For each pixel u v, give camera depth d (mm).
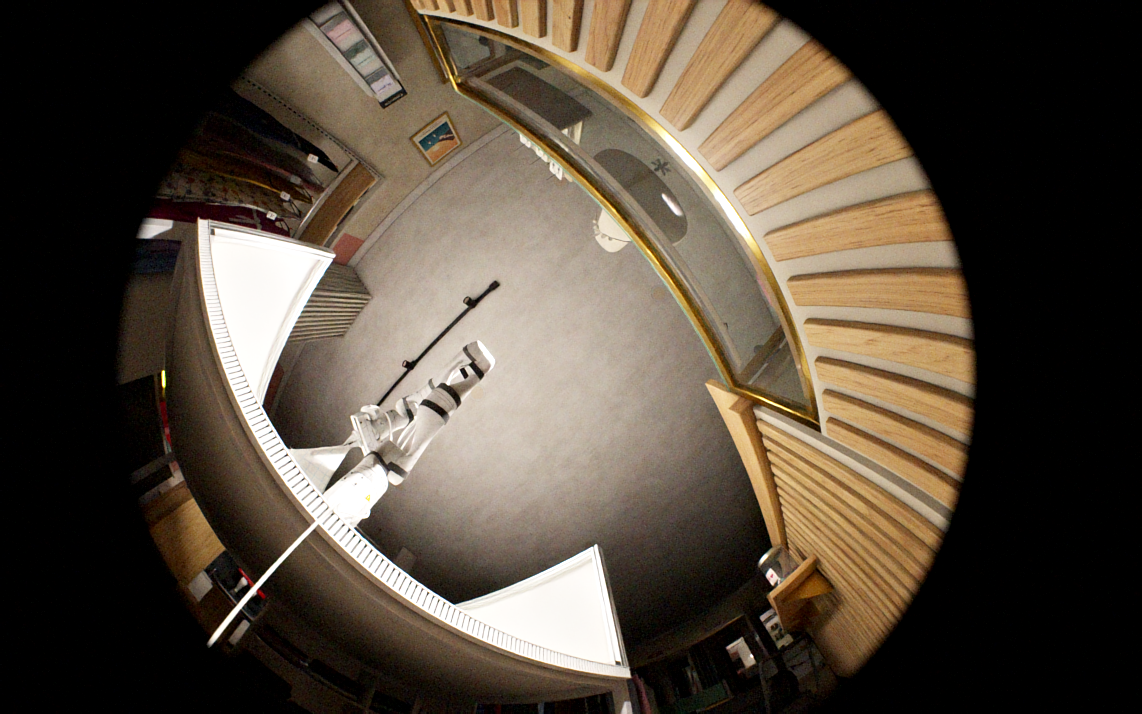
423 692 542
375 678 514
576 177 369
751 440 408
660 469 2703
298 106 407
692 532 2937
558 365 2473
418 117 1211
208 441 258
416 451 614
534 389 2517
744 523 2966
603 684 360
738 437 568
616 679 385
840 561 188
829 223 80
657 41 61
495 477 2710
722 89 73
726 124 94
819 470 236
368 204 1725
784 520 449
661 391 2524
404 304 2350
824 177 60
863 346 100
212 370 195
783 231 127
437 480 2730
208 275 187
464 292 2337
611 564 3020
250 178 396
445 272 2296
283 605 434
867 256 66
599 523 2847
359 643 412
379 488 472
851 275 86
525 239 2242
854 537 154
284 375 2421
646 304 2358
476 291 2337
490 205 2167
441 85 1016
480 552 2963
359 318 2367
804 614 346
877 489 106
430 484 2744
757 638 1693
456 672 402
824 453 218
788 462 336
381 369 2478
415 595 297
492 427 2594
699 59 57
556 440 2620
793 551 449
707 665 1875
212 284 200
